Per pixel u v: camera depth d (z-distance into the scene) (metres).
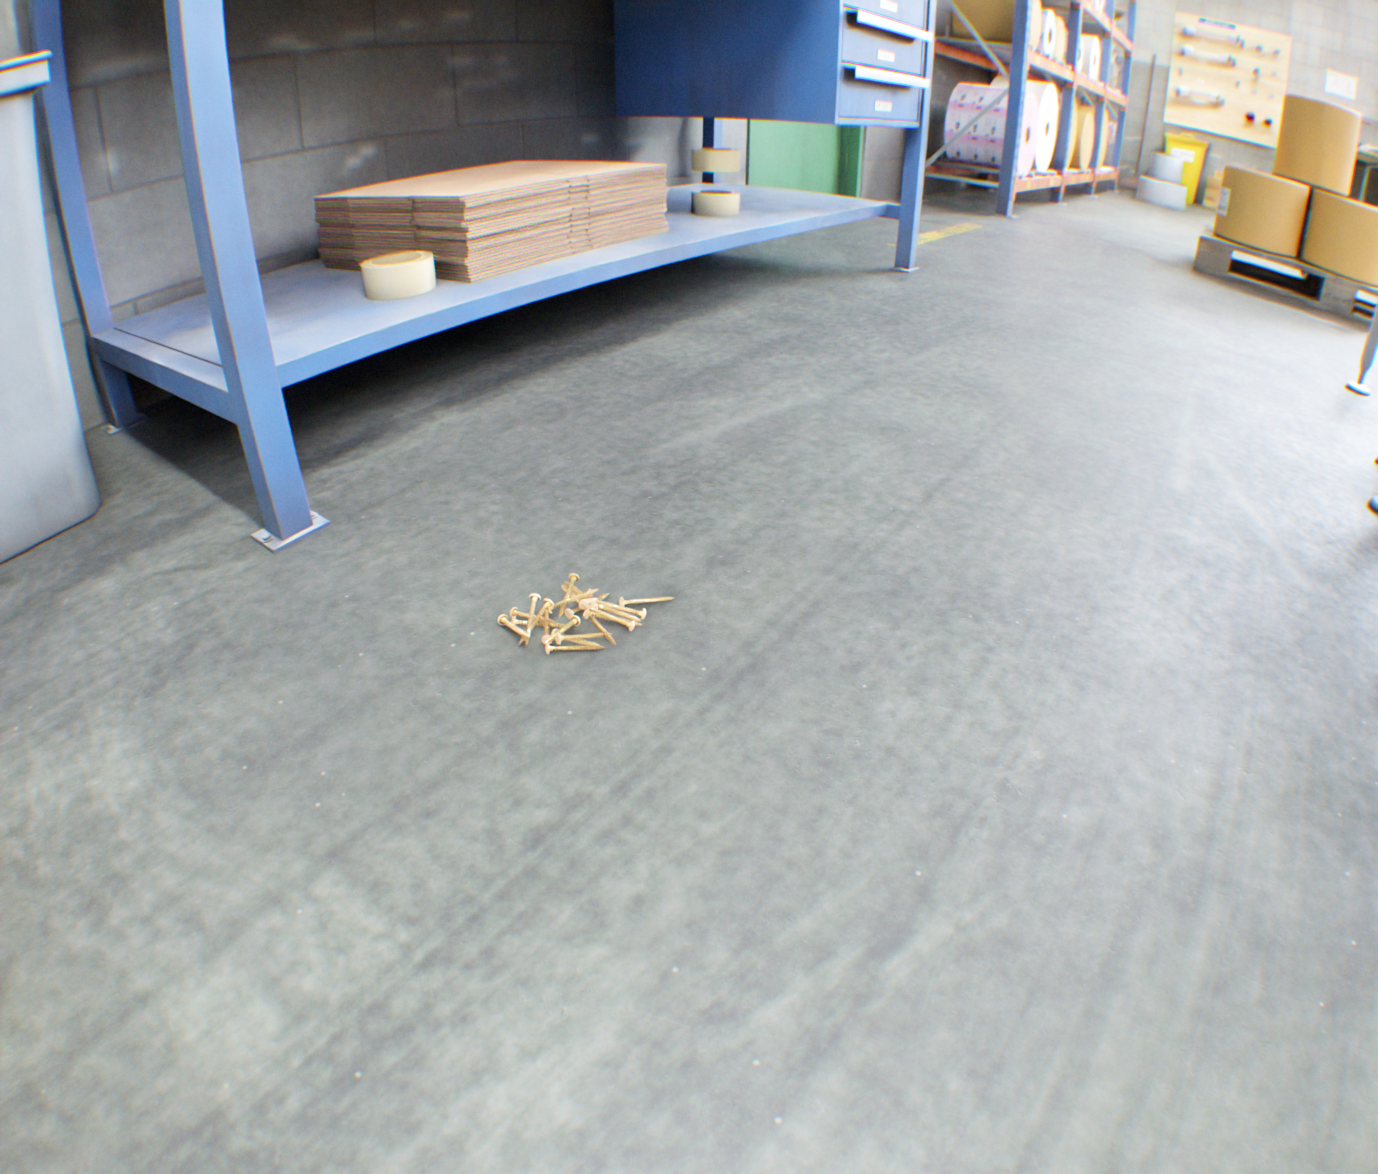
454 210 1.088
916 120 1.793
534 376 1.295
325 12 1.222
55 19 0.794
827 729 0.621
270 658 0.689
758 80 1.533
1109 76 4.653
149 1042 0.380
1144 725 0.612
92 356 1.115
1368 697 0.622
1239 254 3.280
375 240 1.214
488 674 0.676
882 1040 0.407
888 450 1.053
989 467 1.017
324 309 1.055
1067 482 0.987
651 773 0.584
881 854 0.519
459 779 0.576
